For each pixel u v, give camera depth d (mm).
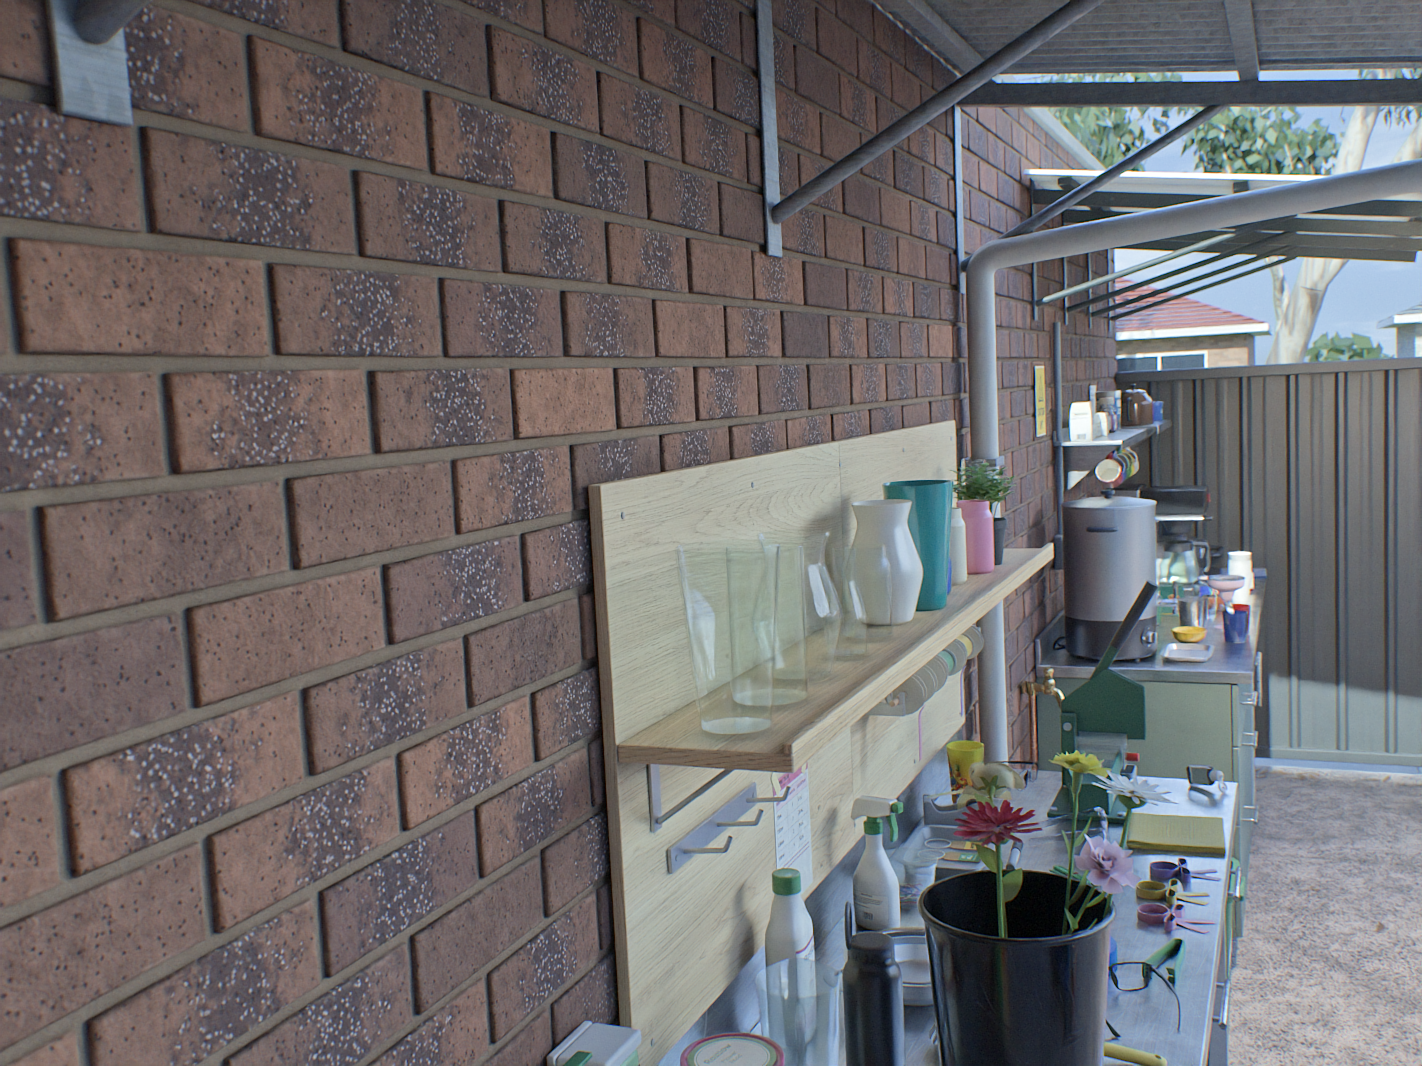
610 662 1592
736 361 2034
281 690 1117
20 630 891
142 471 976
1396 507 5954
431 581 1299
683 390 1839
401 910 1254
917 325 2994
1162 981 2104
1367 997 4000
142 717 974
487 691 1388
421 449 1297
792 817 2158
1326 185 3007
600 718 1613
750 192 2076
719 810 1874
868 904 2341
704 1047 1710
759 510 2036
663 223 1800
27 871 889
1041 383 4406
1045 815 2908
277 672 1103
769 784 2068
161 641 991
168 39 1004
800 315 2277
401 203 1260
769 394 2143
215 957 1040
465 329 1356
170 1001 999
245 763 1069
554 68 1522
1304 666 6169
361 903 1201
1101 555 4256
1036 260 3277
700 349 1892
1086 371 5428
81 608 926
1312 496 6076
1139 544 4252
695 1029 1825
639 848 1657
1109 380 6115
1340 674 6095
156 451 988
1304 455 6070
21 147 888
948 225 3264
